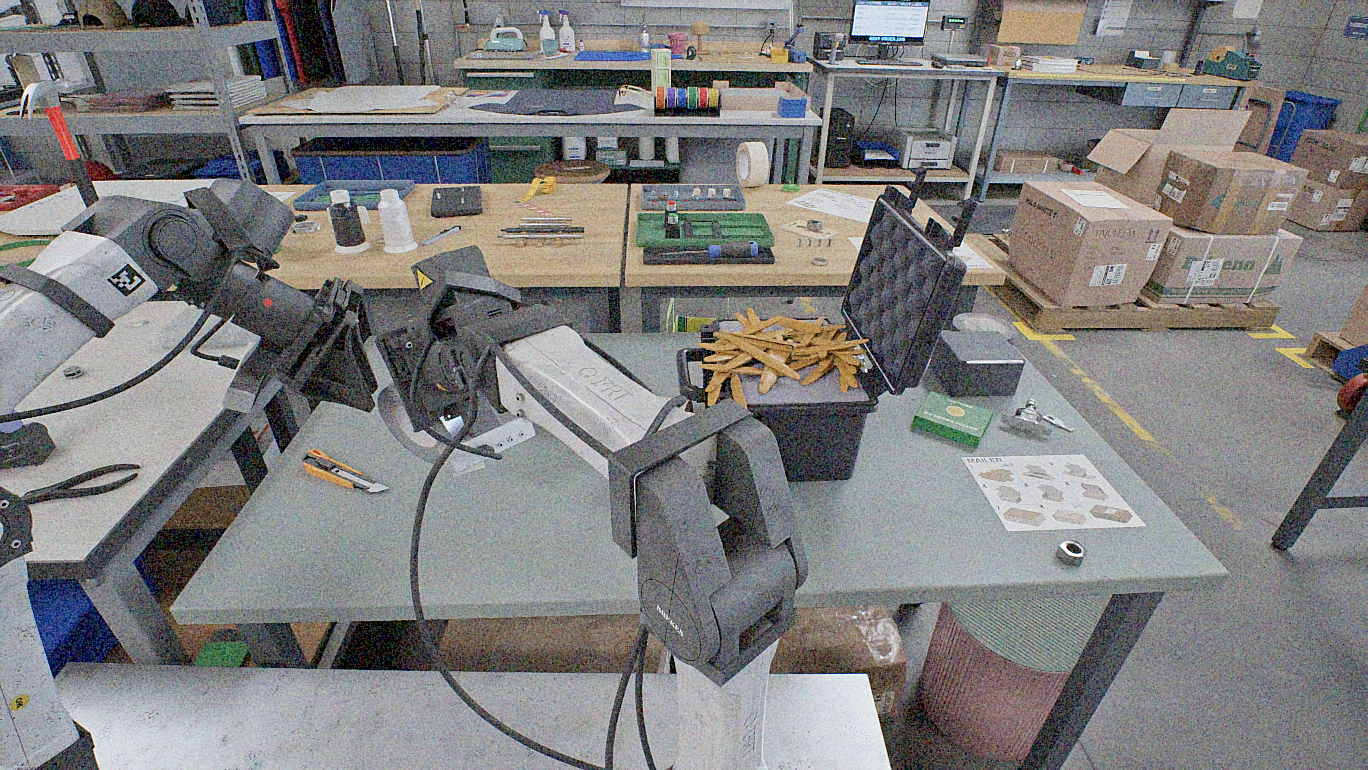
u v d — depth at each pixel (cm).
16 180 338.3
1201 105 461.0
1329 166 445.1
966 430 105.3
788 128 288.9
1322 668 159.9
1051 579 82.2
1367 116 476.8
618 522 39.1
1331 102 484.7
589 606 79.0
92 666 76.8
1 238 143.4
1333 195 443.8
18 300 46.5
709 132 288.0
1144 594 90.5
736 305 331.0
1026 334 310.8
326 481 95.2
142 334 114.9
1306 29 505.3
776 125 288.0
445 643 128.2
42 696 51.8
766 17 483.0
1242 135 519.0
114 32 256.6
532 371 46.5
